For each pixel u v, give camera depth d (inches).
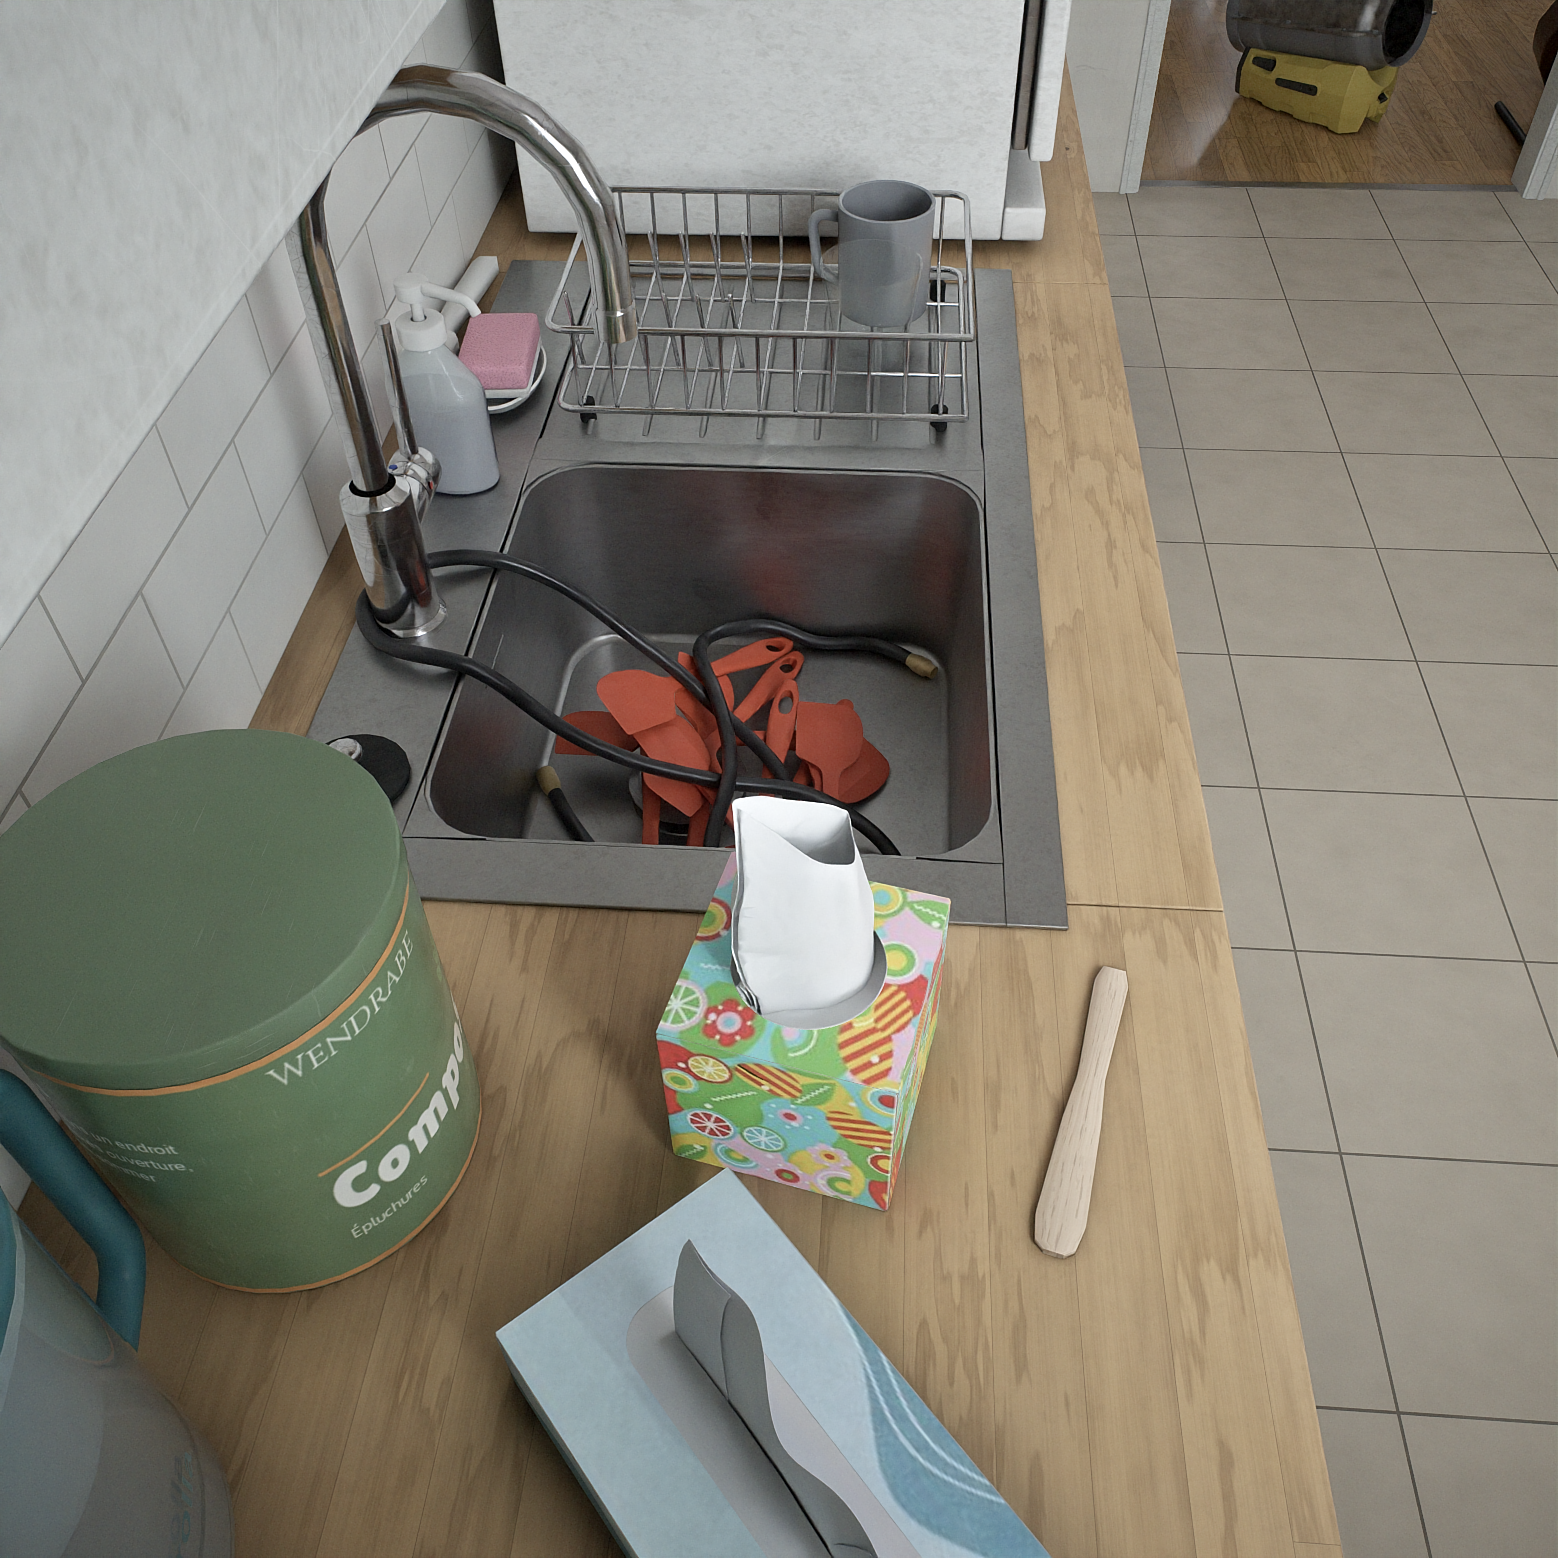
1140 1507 22.75
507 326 45.75
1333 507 100.39
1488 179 136.88
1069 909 31.22
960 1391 24.06
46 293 4.88
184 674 32.30
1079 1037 28.92
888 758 43.65
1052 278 51.34
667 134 50.36
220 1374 24.48
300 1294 25.44
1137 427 107.92
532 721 42.94
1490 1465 56.05
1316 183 136.65
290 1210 23.40
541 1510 22.88
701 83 48.98
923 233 45.26
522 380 44.41
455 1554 22.45
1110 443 43.88
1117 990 29.48
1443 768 82.50
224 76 6.11
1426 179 137.11
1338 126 143.56
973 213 51.66
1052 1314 24.95
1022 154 54.68
